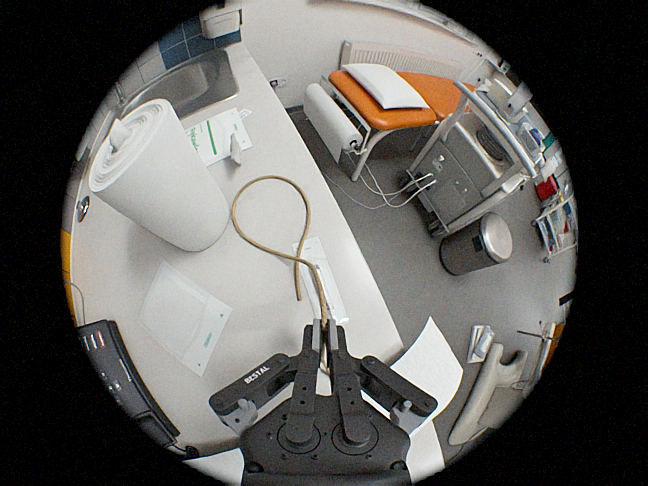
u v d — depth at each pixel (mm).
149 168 100
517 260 1261
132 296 206
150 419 112
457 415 862
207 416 171
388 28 852
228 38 414
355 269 245
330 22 766
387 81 794
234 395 83
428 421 168
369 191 1300
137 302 205
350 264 246
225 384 190
